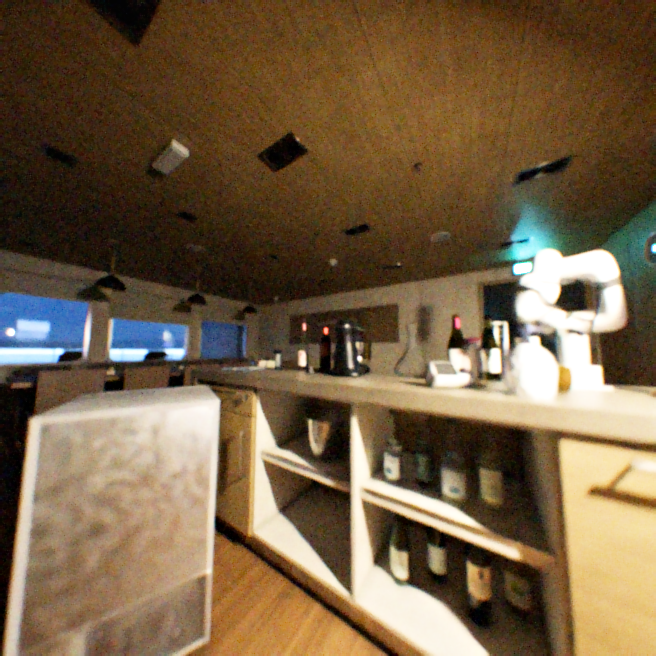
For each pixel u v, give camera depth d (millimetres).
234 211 2333
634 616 478
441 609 806
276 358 1511
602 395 679
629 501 493
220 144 1577
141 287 4621
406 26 1000
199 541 816
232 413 1278
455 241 2932
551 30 1009
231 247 3144
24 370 2800
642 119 1390
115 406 770
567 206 2218
